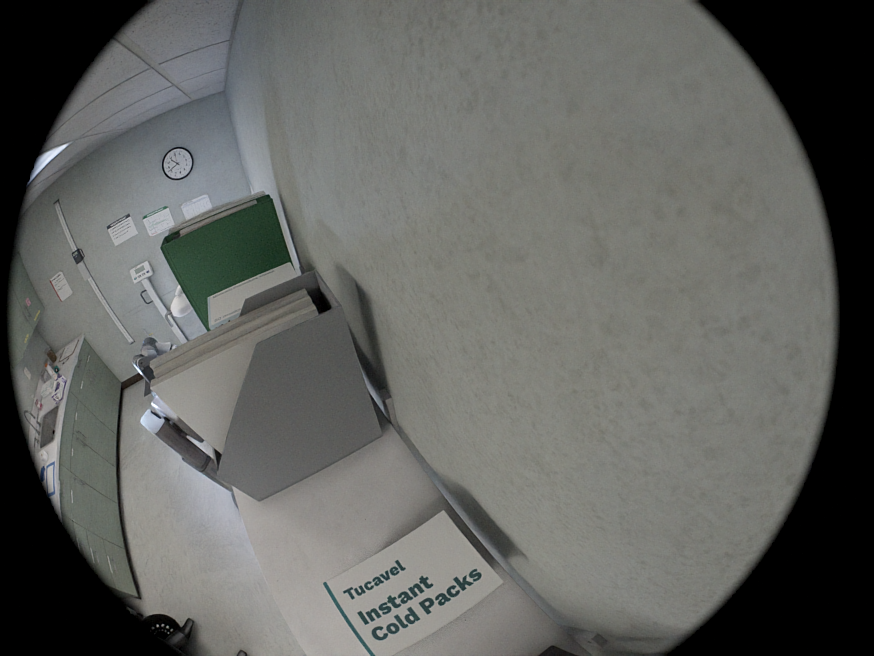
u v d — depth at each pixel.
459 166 0.128
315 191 0.361
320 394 0.354
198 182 2.104
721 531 0.064
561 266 0.106
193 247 0.542
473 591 0.233
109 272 1.883
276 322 0.313
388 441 0.495
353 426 0.434
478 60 0.090
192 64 0.675
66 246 1.429
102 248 1.739
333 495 0.422
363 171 0.215
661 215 0.066
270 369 0.289
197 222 0.568
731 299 0.055
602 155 0.073
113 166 1.485
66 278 1.538
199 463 1.211
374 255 0.270
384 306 0.306
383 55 0.131
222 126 1.966
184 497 1.693
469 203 0.134
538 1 0.058
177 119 1.676
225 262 0.612
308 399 0.346
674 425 0.083
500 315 0.151
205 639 0.852
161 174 1.841
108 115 0.664
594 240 0.089
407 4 0.097
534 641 0.237
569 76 0.067
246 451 0.329
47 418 1.101
